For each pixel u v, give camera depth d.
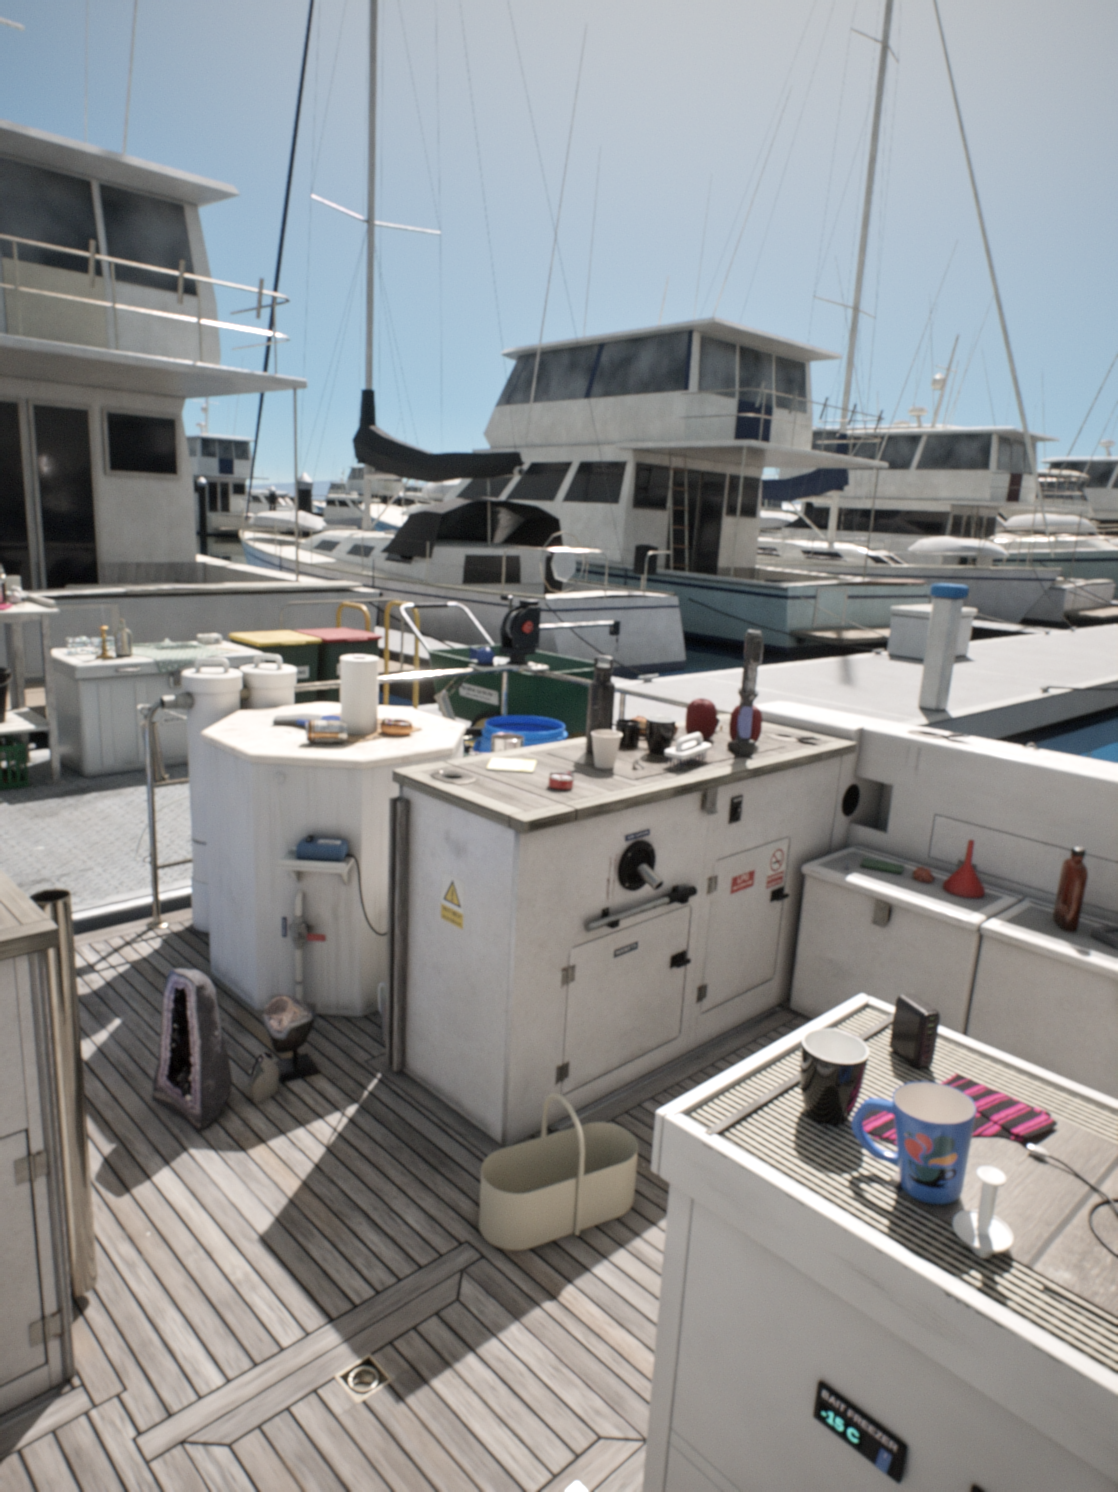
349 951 2.815
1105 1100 1.339
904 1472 1.076
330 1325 1.786
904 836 3.015
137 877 3.806
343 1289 1.869
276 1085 2.473
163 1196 2.091
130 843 4.168
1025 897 2.770
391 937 2.509
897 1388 1.069
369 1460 1.541
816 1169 1.174
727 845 2.690
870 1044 1.464
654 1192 2.184
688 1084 2.609
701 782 2.505
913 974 2.728
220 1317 1.791
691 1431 1.314
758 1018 2.998
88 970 3.052
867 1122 1.265
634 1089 2.573
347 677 2.907
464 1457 1.552
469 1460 1.547
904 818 3.008
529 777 2.433
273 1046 2.499
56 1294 1.605
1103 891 2.616
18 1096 1.494
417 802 2.394
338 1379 1.678
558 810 2.176
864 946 2.829
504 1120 2.298
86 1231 1.769
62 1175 1.722
